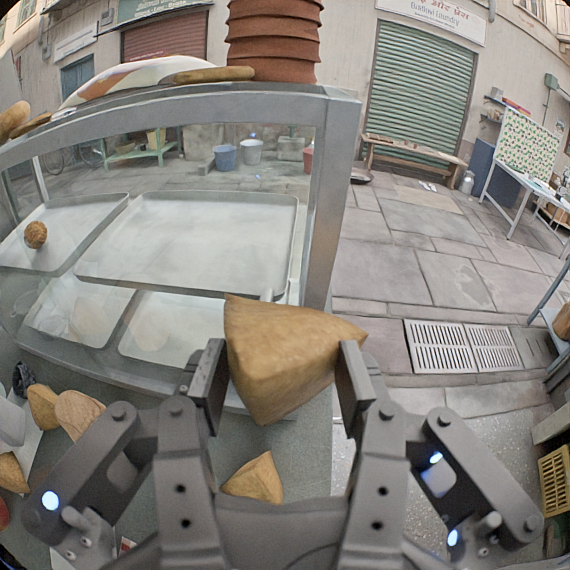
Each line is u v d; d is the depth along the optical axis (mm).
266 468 238
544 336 1518
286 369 94
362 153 3664
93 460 50
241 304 139
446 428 67
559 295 1909
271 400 98
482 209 3067
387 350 1427
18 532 101
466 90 2654
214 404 91
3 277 451
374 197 2797
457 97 2772
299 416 327
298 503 51
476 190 3275
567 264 1190
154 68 130
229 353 100
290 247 279
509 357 1389
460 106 2862
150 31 2298
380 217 2477
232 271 260
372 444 65
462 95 2728
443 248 2206
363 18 2179
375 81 2879
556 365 1205
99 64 2490
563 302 1835
